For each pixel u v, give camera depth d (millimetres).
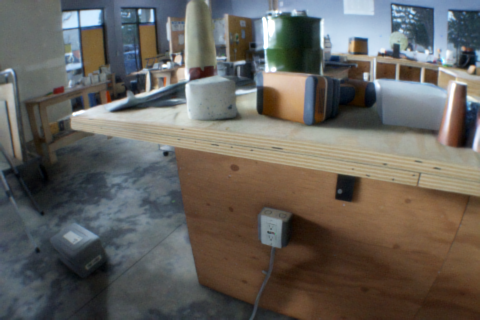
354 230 794
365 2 6898
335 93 450
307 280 954
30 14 3330
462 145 331
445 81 2212
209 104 479
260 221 879
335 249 850
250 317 1101
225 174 946
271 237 873
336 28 7640
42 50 3683
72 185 2314
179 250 1540
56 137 2928
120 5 7023
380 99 440
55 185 2313
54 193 2164
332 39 7833
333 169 364
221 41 9552
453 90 317
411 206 682
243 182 923
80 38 6261
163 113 567
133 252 1511
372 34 7198
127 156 2943
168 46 9292
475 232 599
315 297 969
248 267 1071
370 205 742
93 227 1725
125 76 7882
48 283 1190
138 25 8016
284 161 395
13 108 1961
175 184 2305
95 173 2552
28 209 1889
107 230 1702
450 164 285
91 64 6850
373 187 720
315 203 825
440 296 714
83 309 1070
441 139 349
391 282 791
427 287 730
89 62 6773
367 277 829
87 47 6586
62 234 1363
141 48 8420
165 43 9128
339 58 3123
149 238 1640
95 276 1298
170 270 1386
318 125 442
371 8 6889
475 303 659
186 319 1089
